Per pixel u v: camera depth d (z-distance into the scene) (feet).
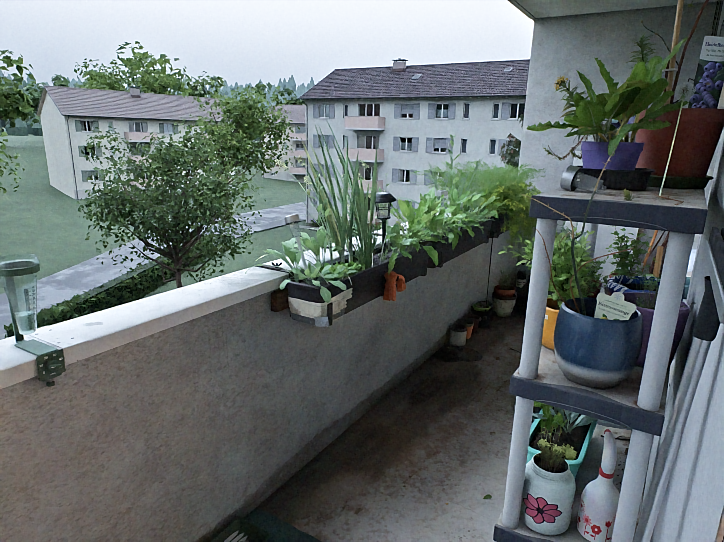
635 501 3.751
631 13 14.044
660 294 3.377
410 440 8.345
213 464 5.931
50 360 3.938
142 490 5.104
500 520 4.455
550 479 4.203
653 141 4.483
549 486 4.181
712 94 4.510
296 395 7.165
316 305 6.099
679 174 4.440
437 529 6.478
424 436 8.466
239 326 5.931
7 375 3.731
